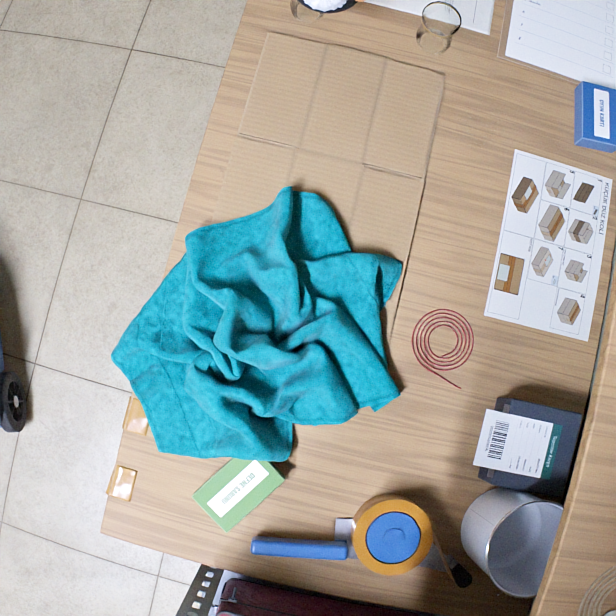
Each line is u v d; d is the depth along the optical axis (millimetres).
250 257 948
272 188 995
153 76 1955
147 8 1988
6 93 1948
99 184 1908
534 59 1032
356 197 995
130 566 1759
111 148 1923
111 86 1950
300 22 1041
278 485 905
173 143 1925
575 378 966
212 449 929
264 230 977
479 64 1034
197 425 947
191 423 948
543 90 1030
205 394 902
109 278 1870
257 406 911
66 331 1849
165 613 1740
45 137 1927
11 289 1864
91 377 1832
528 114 1023
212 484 904
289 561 928
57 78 1954
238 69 1029
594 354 972
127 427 953
